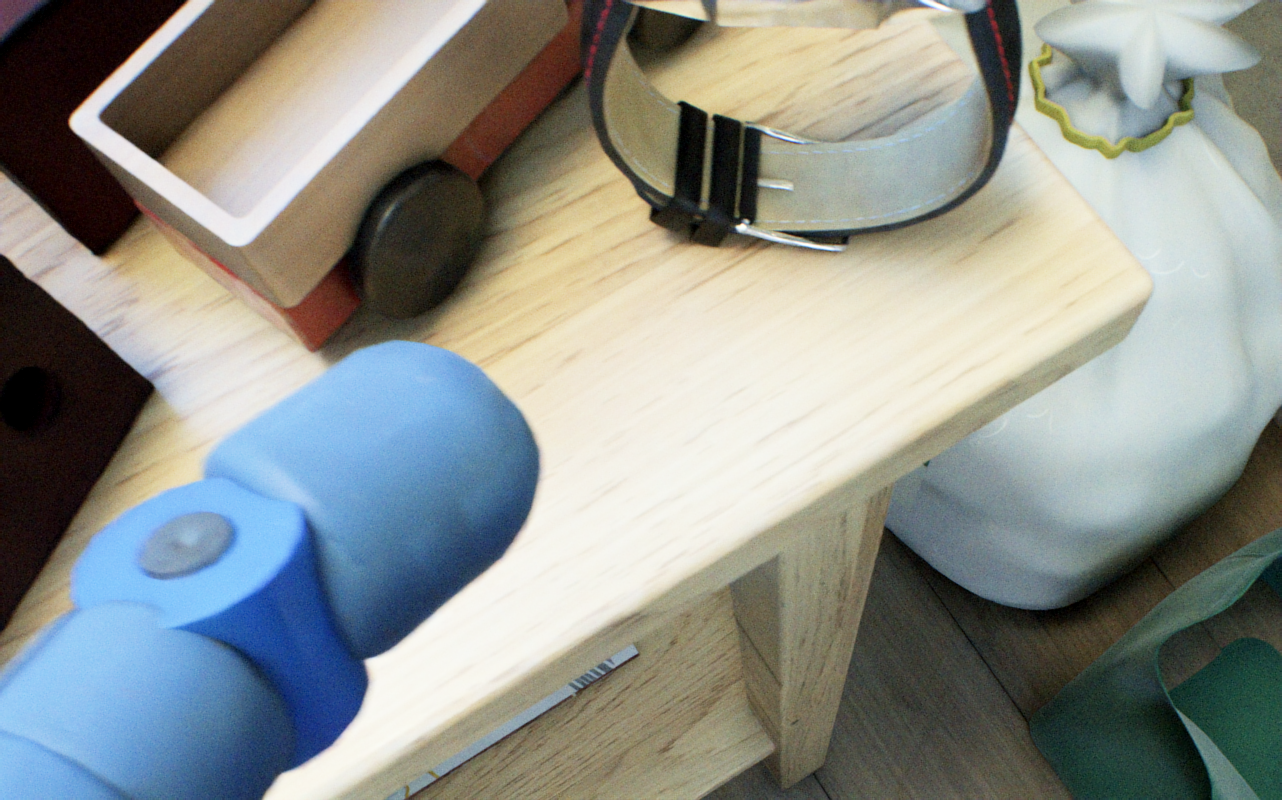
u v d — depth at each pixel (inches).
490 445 3.31
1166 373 25.48
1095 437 26.23
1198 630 37.88
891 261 8.76
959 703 37.66
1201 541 38.68
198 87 7.85
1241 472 30.25
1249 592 38.14
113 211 8.96
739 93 9.24
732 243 8.87
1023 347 8.52
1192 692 37.32
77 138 8.27
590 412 8.55
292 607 2.87
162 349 8.90
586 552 8.27
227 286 8.36
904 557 39.04
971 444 27.97
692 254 8.86
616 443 8.48
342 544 3.01
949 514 32.52
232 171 7.87
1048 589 33.68
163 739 2.55
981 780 36.97
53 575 8.44
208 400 8.75
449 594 3.43
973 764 37.12
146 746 2.51
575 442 8.49
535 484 3.52
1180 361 25.41
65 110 8.04
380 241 7.73
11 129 7.79
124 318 8.99
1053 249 8.72
